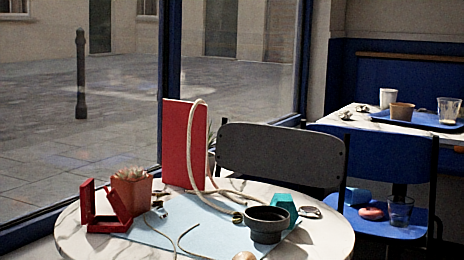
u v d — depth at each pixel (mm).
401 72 3110
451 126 2173
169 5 1927
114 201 1060
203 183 1302
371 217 1945
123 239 1028
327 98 3187
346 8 3302
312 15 3107
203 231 1065
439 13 3046
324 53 3103
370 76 3203
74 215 1140
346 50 3338
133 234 1042
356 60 3316
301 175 1709
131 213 1133
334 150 1643
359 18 3271
